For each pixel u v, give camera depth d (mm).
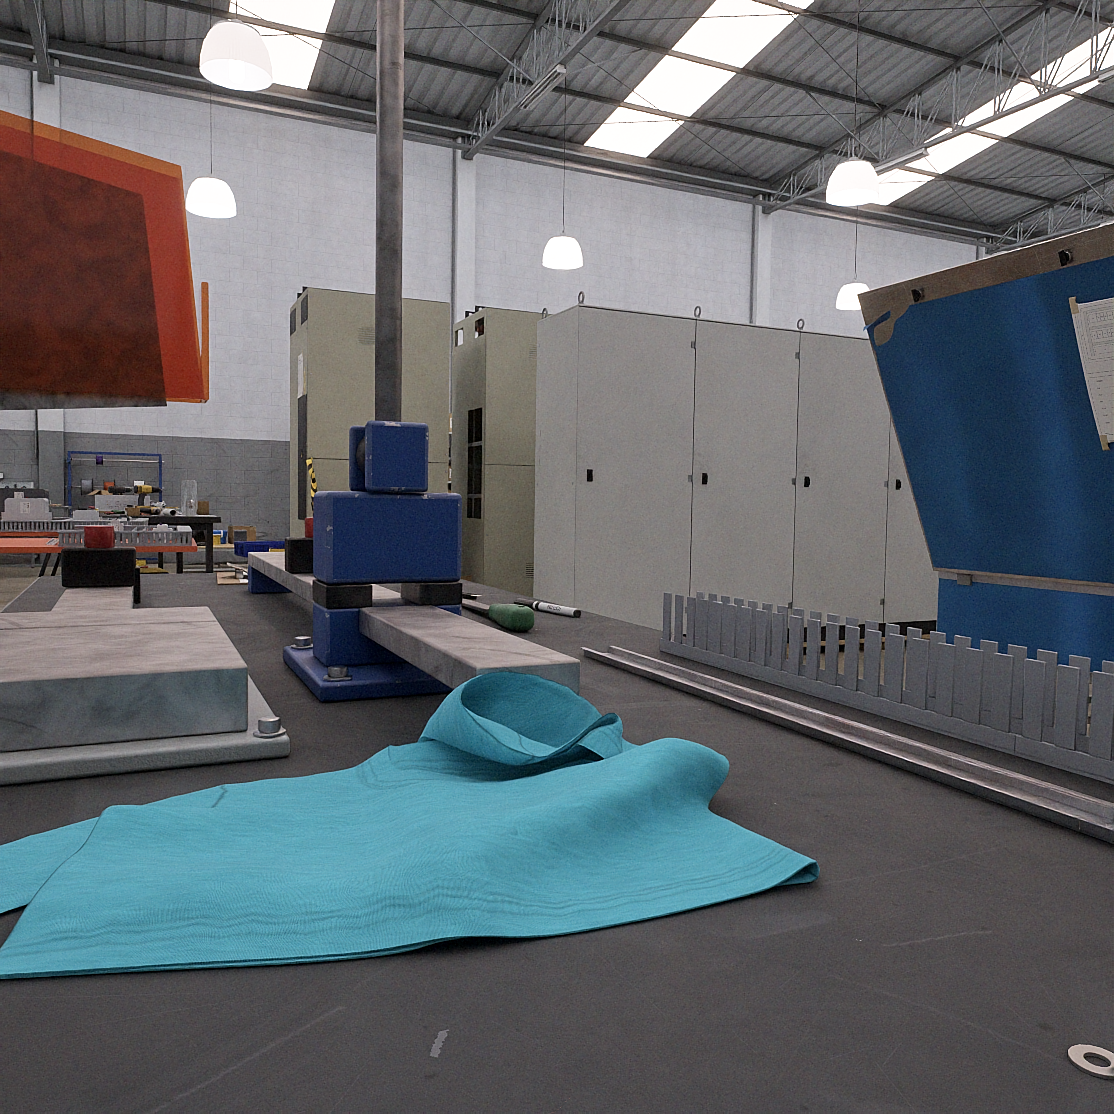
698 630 906
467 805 383
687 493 5636
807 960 291
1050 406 2829
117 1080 226
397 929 295
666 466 5562
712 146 16028
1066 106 15147
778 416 5896
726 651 798
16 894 325
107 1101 218
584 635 992
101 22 12113
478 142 14262
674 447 5578
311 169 14036
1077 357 2688
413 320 6474
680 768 408
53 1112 214
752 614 826
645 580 5543
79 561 921
